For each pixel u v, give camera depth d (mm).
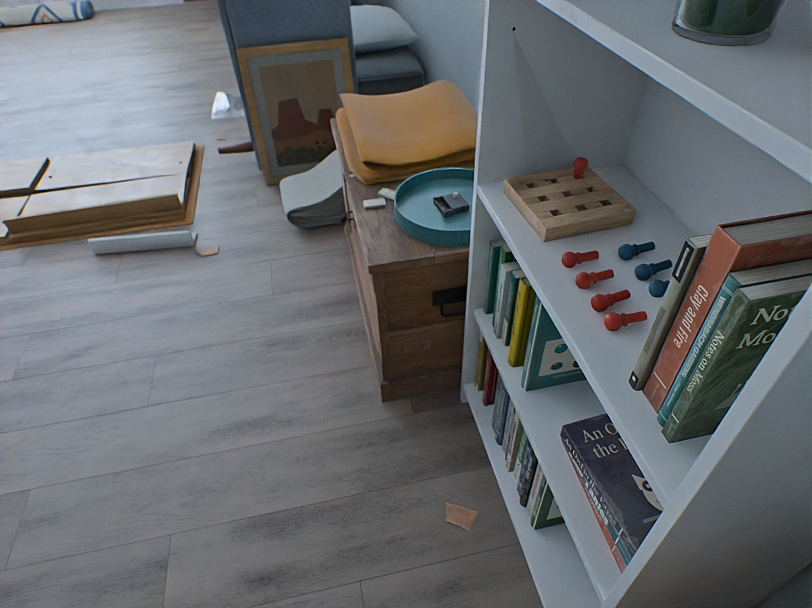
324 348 1493
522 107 835
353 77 2048
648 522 698
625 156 942
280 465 1230
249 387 1400
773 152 332
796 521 566
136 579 1056
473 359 1235
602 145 914
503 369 997
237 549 1093
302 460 1238
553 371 934
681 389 510
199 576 1057
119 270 1777
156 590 1040
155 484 1205
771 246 419
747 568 656
